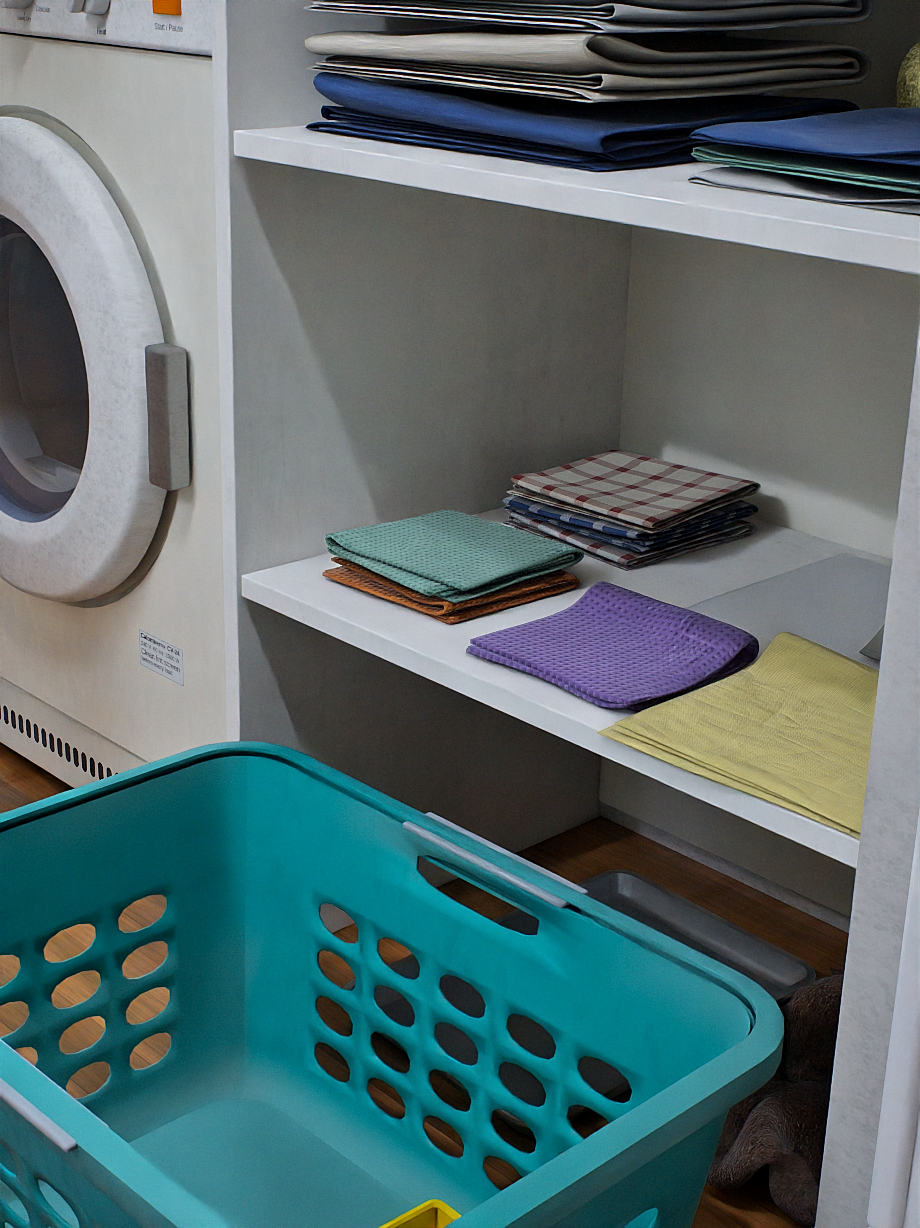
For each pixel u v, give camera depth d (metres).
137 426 1.525
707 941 1.618
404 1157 1.293
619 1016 1.133
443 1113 1.258
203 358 1.493
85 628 1.736
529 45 1.144
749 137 1.067
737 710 1.196
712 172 1.097
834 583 1.442
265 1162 1.315
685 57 1.180
